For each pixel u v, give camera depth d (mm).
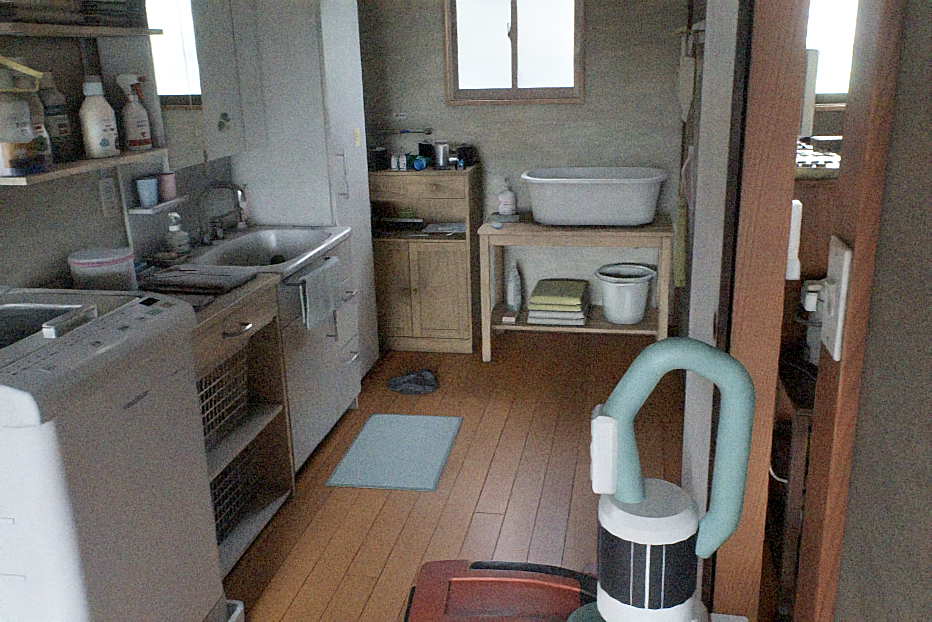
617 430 712
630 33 4038
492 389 3810
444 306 4223
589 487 2937
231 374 2747
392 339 4327
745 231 1794
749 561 2019
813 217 2337
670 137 4143
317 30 3227
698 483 2221
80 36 2477
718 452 708
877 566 812
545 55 4178
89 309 1763
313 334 3059
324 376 3183
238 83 3139
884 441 800
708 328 2065
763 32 1675
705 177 2295
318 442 3143
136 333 1768
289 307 2837
